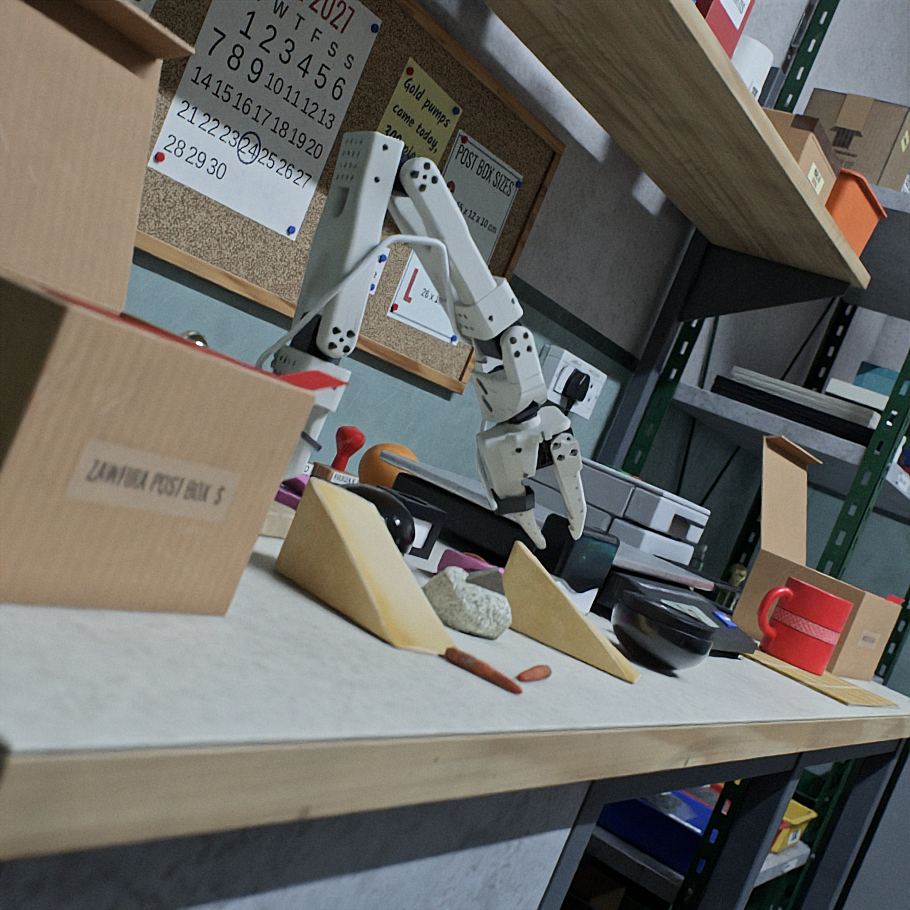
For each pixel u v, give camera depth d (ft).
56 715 1.092
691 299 6.364
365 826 1.699
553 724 1.904
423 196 2.489
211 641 1.555
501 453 2.792
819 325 8.724
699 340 7.087
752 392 6.530
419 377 4.934
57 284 1.766
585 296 5.809
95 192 1.825
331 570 2.105
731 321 7.377
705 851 6.057
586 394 5.744
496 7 4.176
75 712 1.118
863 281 5.911
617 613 3.012
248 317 4.022
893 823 8.055
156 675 1.325
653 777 2.714
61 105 1.756
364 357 4.597
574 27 4.056
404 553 2.952
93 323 1.309
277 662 1.587
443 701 1.753
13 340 1.299
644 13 3.692
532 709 1.950
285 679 1.522
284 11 3.641
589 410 5.989
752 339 7.762
